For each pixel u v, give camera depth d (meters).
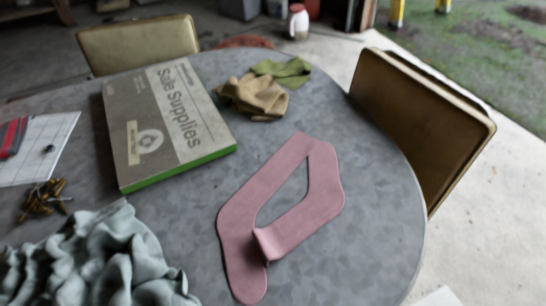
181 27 1.061
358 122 0.789
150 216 0.639
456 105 0.661
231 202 0.646
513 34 2.425
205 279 0.545
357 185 0.659
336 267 0.545
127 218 0.622
